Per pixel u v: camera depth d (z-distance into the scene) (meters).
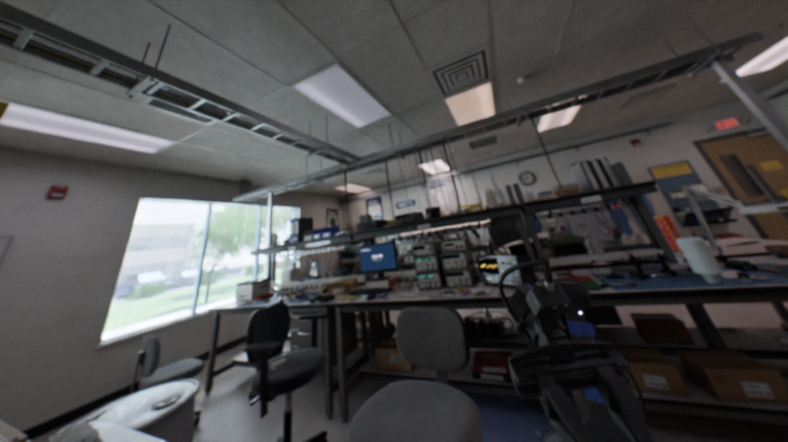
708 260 1.242
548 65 2.473
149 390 1.183
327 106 2.600
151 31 1.522
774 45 2.716
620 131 4.797
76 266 2.674
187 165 3.549
